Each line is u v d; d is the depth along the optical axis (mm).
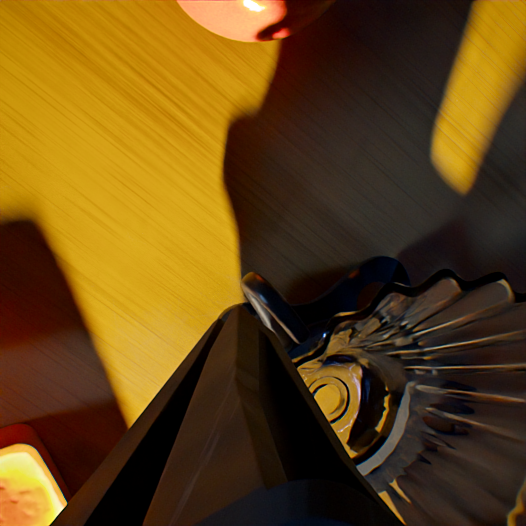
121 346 353
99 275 347
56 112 335
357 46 364
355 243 375
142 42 340
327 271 373
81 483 355
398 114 373
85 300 346
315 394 378
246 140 356
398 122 373
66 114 336
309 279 371
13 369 342
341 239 373
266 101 356
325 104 363
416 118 375
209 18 306
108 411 354
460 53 377
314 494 104
